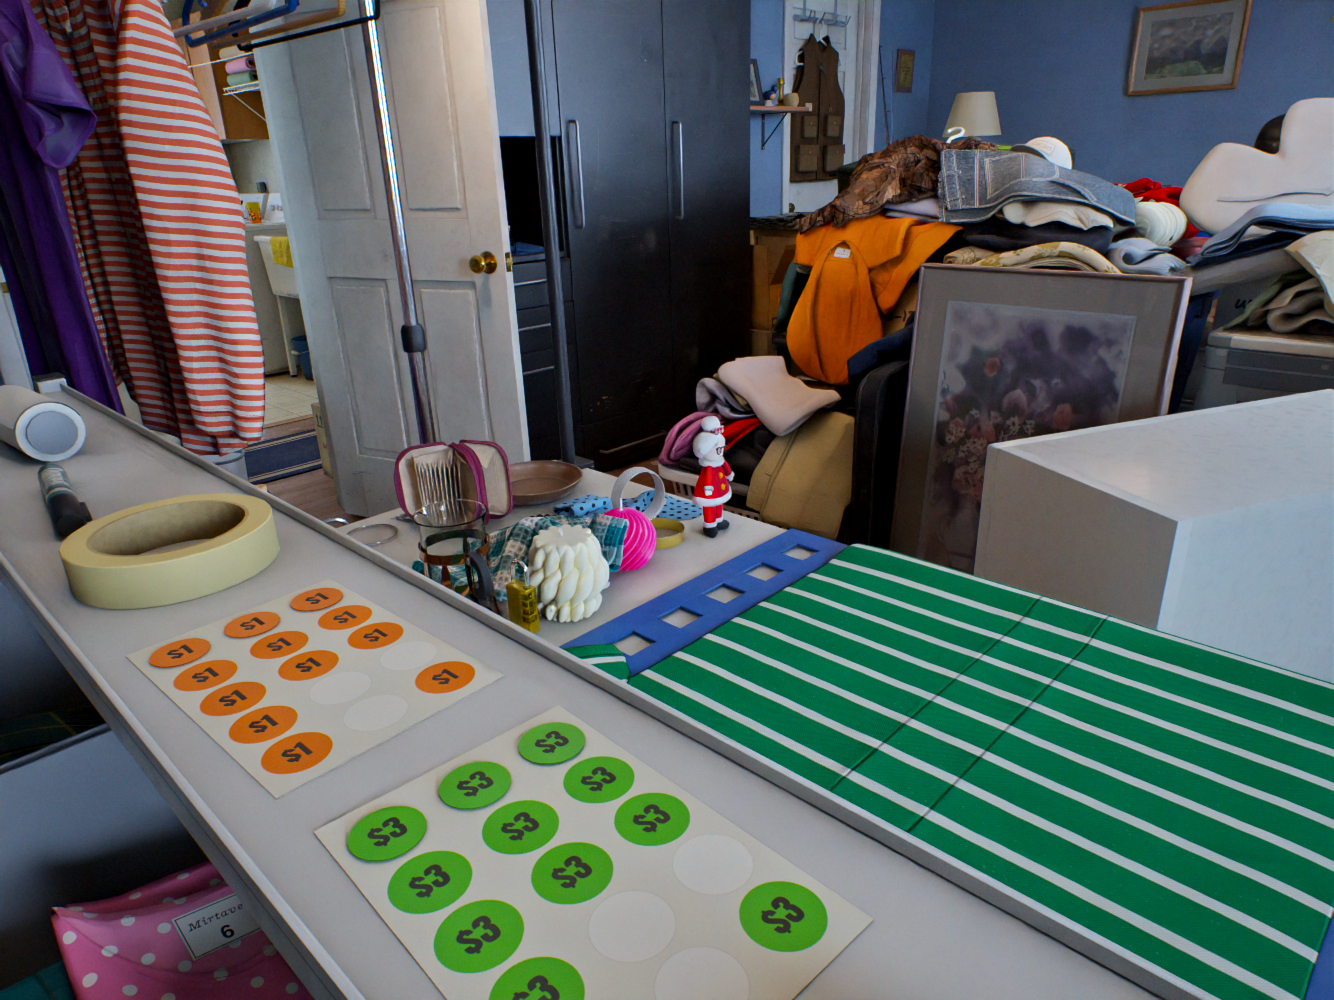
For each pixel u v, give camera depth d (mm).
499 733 334
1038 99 5035
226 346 1075
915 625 869
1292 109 2655
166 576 438
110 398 1037
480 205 2516
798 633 863
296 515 543
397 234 1449
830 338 2771
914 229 2577
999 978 228
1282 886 551
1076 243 2330
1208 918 530
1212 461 1250
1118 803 625
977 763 669
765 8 4239
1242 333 2288
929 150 2750
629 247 3346
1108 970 229
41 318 1164
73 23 1074
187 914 563
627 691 346
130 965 522
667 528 1144
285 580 466
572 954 239
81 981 506
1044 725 711
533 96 1185
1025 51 5010
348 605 435
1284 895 544
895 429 2534
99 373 1048
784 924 245
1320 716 709
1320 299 2206
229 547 455
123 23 939
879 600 920
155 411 1326
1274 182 2598
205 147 1006
